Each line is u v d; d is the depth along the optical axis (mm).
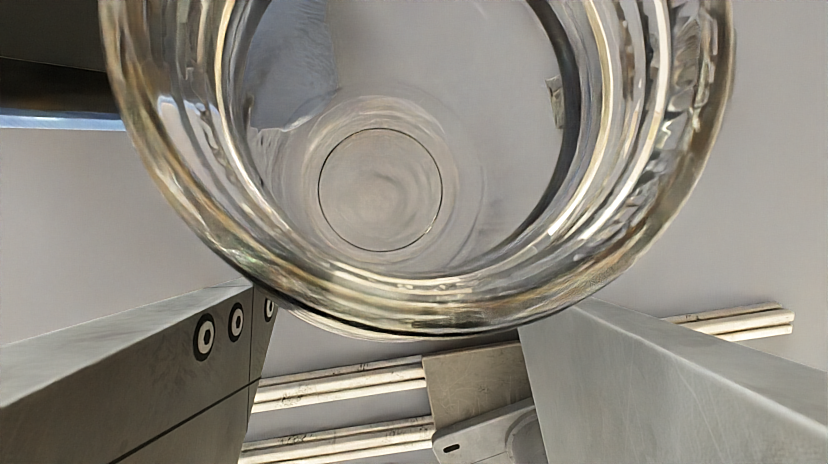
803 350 381
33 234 327
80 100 153
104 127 123
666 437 56
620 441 67
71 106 138
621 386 67
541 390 101
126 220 324
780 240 343
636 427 63
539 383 103
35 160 307
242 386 93
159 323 63
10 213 320
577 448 81
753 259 349
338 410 392
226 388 84
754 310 356
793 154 319
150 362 57
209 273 341
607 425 71
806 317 369
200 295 85
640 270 350
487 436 360
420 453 413
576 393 82
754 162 321
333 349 369
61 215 322
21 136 301
